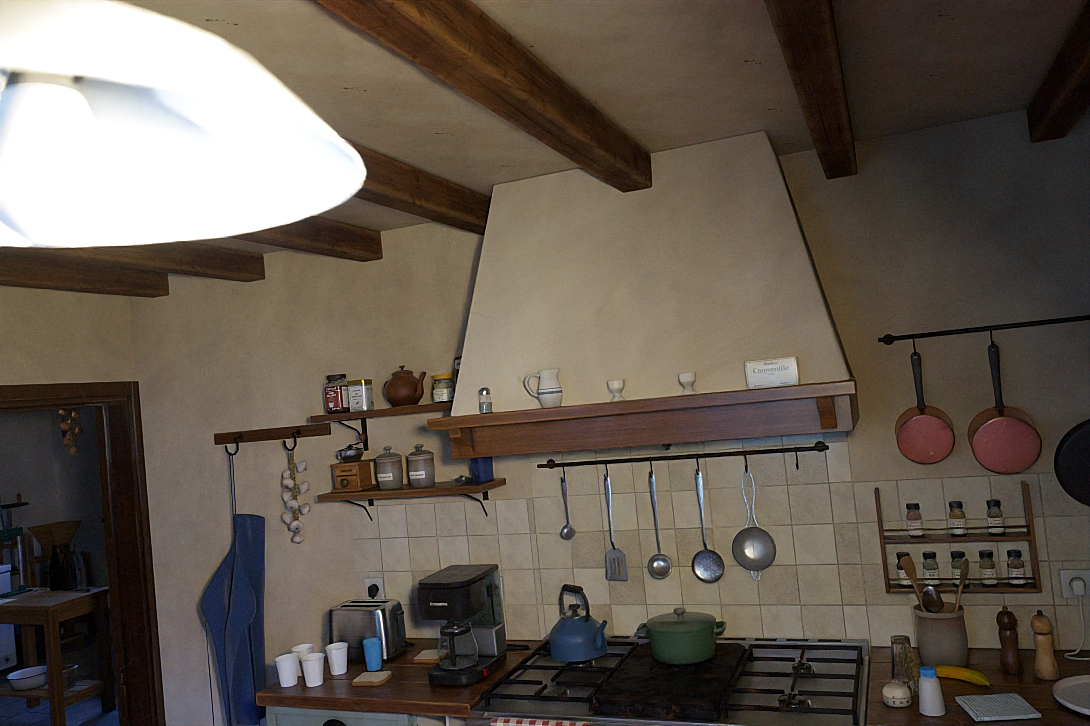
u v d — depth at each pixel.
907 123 2.563
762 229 2.424
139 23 0.332
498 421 2.506
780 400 2.302
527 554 3.125
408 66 1.758
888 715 2.156
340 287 3.444
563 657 2.770
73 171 0.392
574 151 2.111
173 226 0.553
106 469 3.828
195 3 1.409
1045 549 2.505
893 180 2.670
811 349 2.300
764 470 2.807
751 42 1.812
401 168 2.425
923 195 2.638
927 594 2.402
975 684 2.299
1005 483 2.544
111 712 5.555
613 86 1.996
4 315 3.313
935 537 2.561
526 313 2.662
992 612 2.557
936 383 2.624
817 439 2.745
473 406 2.665
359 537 3.397
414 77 1.821
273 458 3.569
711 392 2.375
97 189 0.402
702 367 2.407
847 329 2.721
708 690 2.390
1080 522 2.472
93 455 7.799
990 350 2.489
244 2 1.422
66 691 5.403
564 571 3.070
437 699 2.598
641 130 2.366
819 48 1.594
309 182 0.500
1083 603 2.469
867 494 2.688
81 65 0.291
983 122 2.576
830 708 2.182
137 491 3.799
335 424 3.453
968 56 2.032
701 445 2.885
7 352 3.308
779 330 2.345
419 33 1.352
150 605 3.782
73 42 0.300
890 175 2.673
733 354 2.380
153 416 3.818
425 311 3.297
